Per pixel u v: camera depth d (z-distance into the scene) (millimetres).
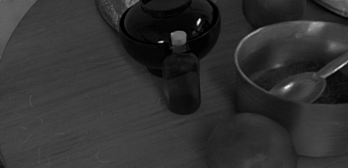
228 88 437
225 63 472
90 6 684
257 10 464
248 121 305
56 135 452
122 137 422
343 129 312
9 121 494
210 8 434
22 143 456
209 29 420
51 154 430
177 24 415
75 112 474
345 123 307
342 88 370
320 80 353
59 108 488
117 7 556
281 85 375
